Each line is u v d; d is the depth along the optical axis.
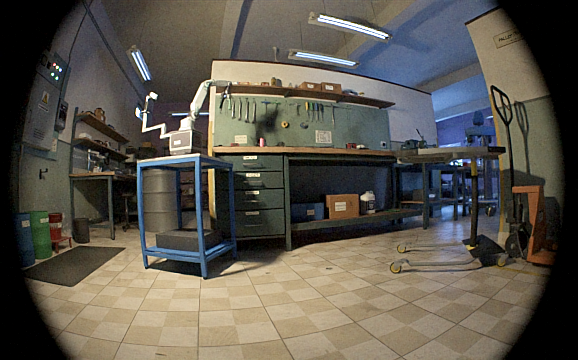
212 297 1.179
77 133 2.406
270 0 3.046
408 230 2.774
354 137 3.205
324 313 0.997
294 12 3.387
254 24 3.692
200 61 4.836
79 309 0.753
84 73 2.310
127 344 0.625
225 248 1.766
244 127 2.800
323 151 2.280
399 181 3.364
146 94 5.946
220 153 2.087
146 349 0.629
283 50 4.694
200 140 1.785
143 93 5.628
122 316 0.822
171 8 2.855
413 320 0.811
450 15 2.782
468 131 3.113
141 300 1.029
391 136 3.418
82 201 2.608
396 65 5.111
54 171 1.870
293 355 0.691
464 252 1.556
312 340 0.782
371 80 3.358
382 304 1.014
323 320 0.933
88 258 1.556
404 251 1.823
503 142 1.517
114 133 3.424
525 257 0.965
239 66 2.812
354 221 2.471
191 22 3.363
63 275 1.071
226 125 2.742
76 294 0.891
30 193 1.379
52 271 1.071
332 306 1.061
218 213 2.042
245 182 2.072
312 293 1.237
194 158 1.461
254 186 2.130
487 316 0.646
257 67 2.876
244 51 4.637
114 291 1.067
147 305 0.986
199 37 3.883
